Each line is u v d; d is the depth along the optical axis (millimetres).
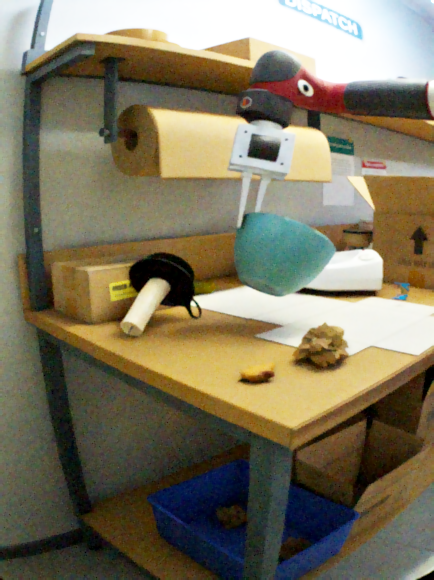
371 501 1028
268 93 785
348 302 1067
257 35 1391
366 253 1166
